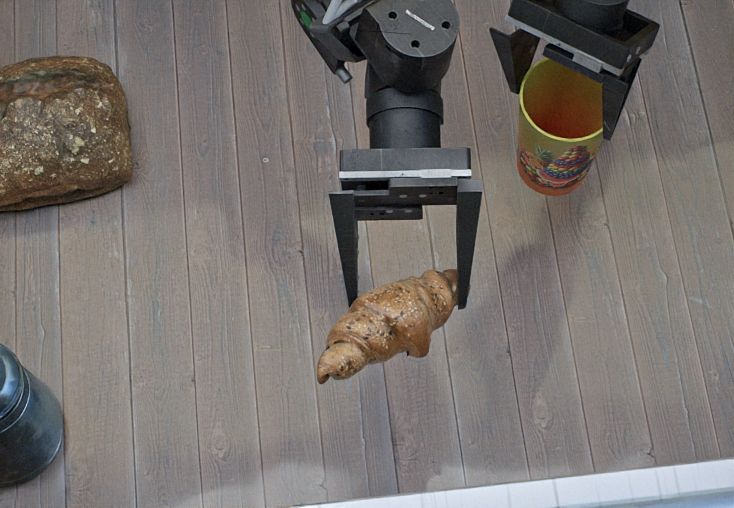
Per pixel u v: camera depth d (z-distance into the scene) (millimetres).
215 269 1459
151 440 1382
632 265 1461
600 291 1449
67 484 1364
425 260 1463
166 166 1509
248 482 1365
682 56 1567
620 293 1448
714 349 1422
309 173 1506
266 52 1569
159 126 1530
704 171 1507
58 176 1446
